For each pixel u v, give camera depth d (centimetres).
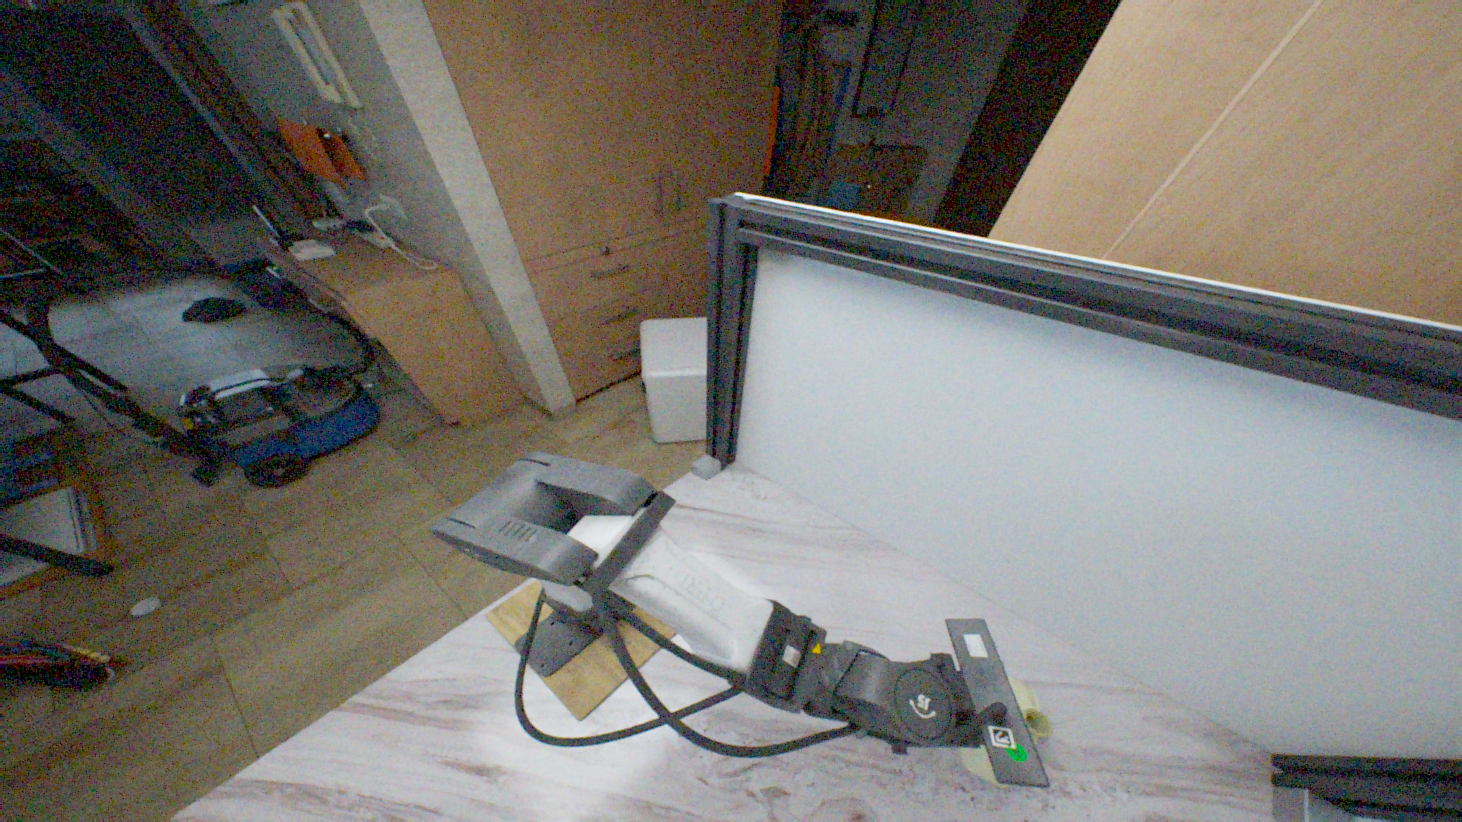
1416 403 22.6
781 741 49.0
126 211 288.6
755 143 174.6
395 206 139.6
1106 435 37.2
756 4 138.9
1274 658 40.9
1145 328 27.7
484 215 120.8
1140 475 37.6
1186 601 42.8
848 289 43.6
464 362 167.3
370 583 132.0
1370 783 39.8
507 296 140.3
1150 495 38.2
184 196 221.5
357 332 165.0
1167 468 35.9
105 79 188.1
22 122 246.0
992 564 56.9
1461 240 30.7
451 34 94.3
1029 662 55.7
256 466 150.8
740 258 45.8
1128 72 43.6
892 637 58.0
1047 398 38.3
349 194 163.0
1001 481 47.3
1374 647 34.9
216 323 259.8
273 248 158.5
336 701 107.7
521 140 116.1
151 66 193.0
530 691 52.6
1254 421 30.3
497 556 25.9
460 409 179.0
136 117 199.5
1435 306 33.3
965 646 35.2
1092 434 37.9
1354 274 34.4
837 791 45.6
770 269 48.0
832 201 298.2
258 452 150.3
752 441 74.6
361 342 168.0
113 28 182.2
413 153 109.4
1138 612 47.3
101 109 191.0
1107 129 47.0
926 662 39.8
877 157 273.7
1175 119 43.7
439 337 154.5
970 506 52.6
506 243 129.7
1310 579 34.6
